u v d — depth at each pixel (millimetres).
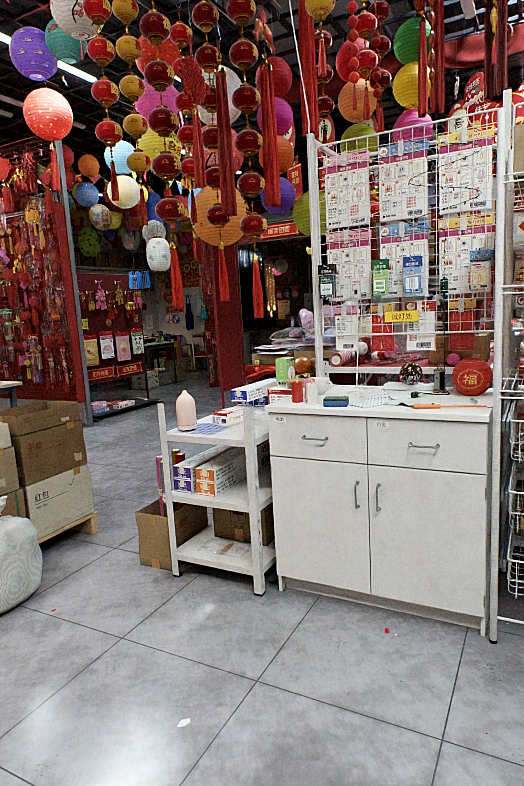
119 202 5049
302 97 2840
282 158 3557
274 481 2232
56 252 5770
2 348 6547
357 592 2202
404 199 2381
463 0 3545
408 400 2122
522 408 2322
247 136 2815
